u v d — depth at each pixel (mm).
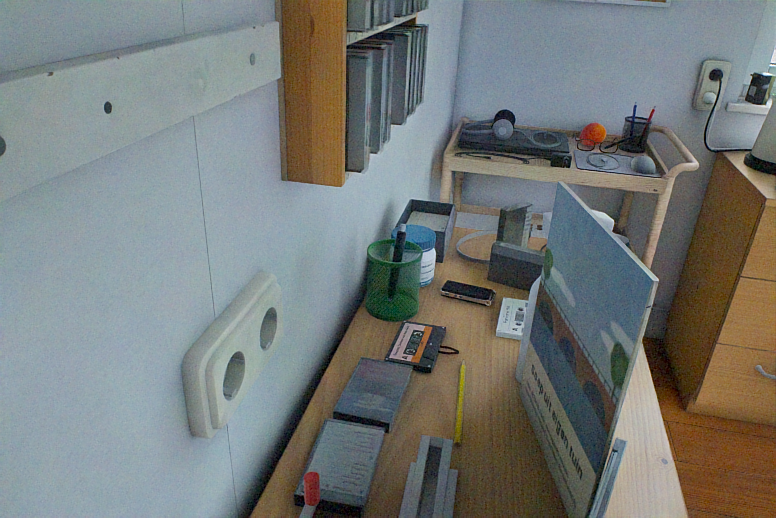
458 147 1805
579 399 548
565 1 1838
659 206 1571
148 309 382
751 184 1592
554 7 1852
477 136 1828
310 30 505
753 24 1747
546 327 638
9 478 282
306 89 529
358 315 881
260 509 566
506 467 626
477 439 661
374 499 582
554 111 1991
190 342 443
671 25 1799
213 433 468
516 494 594
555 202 613
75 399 323
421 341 810
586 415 532
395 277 836
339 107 530
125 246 349
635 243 2128
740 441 1770
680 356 1996
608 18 1831
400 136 1154
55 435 311
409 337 819
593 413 518
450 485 586
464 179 2169
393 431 668
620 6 1809
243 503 595
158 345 400
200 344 447
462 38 1956
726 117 1877
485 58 1967
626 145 1899
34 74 244
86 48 294
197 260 436
